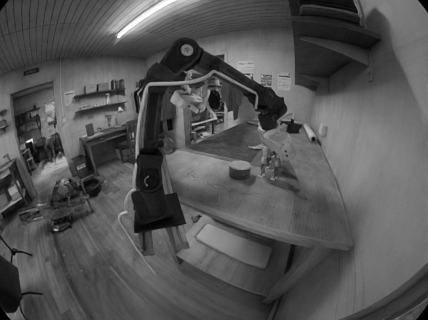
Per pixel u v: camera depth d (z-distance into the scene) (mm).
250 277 740
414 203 77
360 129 373
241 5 1099
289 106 2030
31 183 1304
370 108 289
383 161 215
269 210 425
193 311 630
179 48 227
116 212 1511
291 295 498
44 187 1688
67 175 2225
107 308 490
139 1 825
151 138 287
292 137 1229
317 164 711
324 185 521
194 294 762
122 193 1879
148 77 232
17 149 956
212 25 1708
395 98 146
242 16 1377
